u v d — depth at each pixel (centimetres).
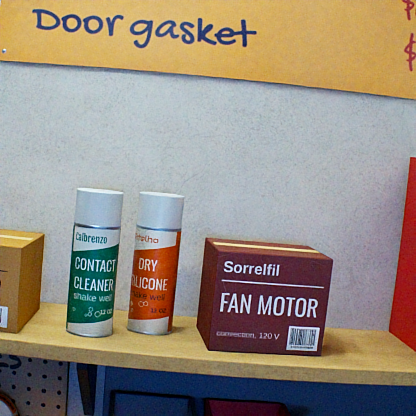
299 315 108.2
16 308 103.6
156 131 125.8
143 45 124.2
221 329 107.0
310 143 127.3
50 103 124.6
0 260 103.1
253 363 103.0
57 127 124.9
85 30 123.5
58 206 125.8
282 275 107.4
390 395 129.9
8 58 123.1
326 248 128.8
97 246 106.4
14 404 125.4
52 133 124.9
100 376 128.3
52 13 123.0
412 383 104.4
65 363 125.4
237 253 106.4
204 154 126.5
